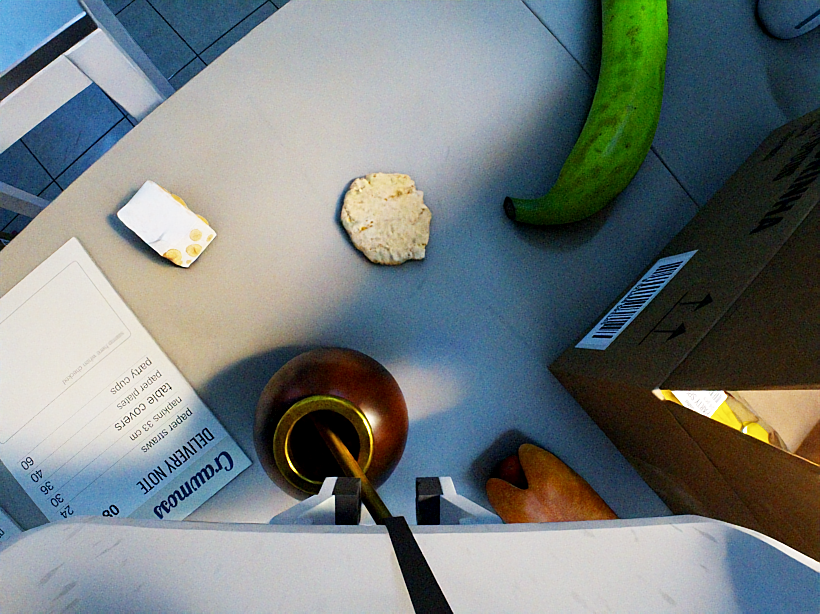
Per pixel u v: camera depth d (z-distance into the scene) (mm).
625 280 264
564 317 259
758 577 65
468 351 252
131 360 229
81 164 1068
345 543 81
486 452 252
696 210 270
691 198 272
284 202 242
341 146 246
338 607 62
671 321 187
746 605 59
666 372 160
